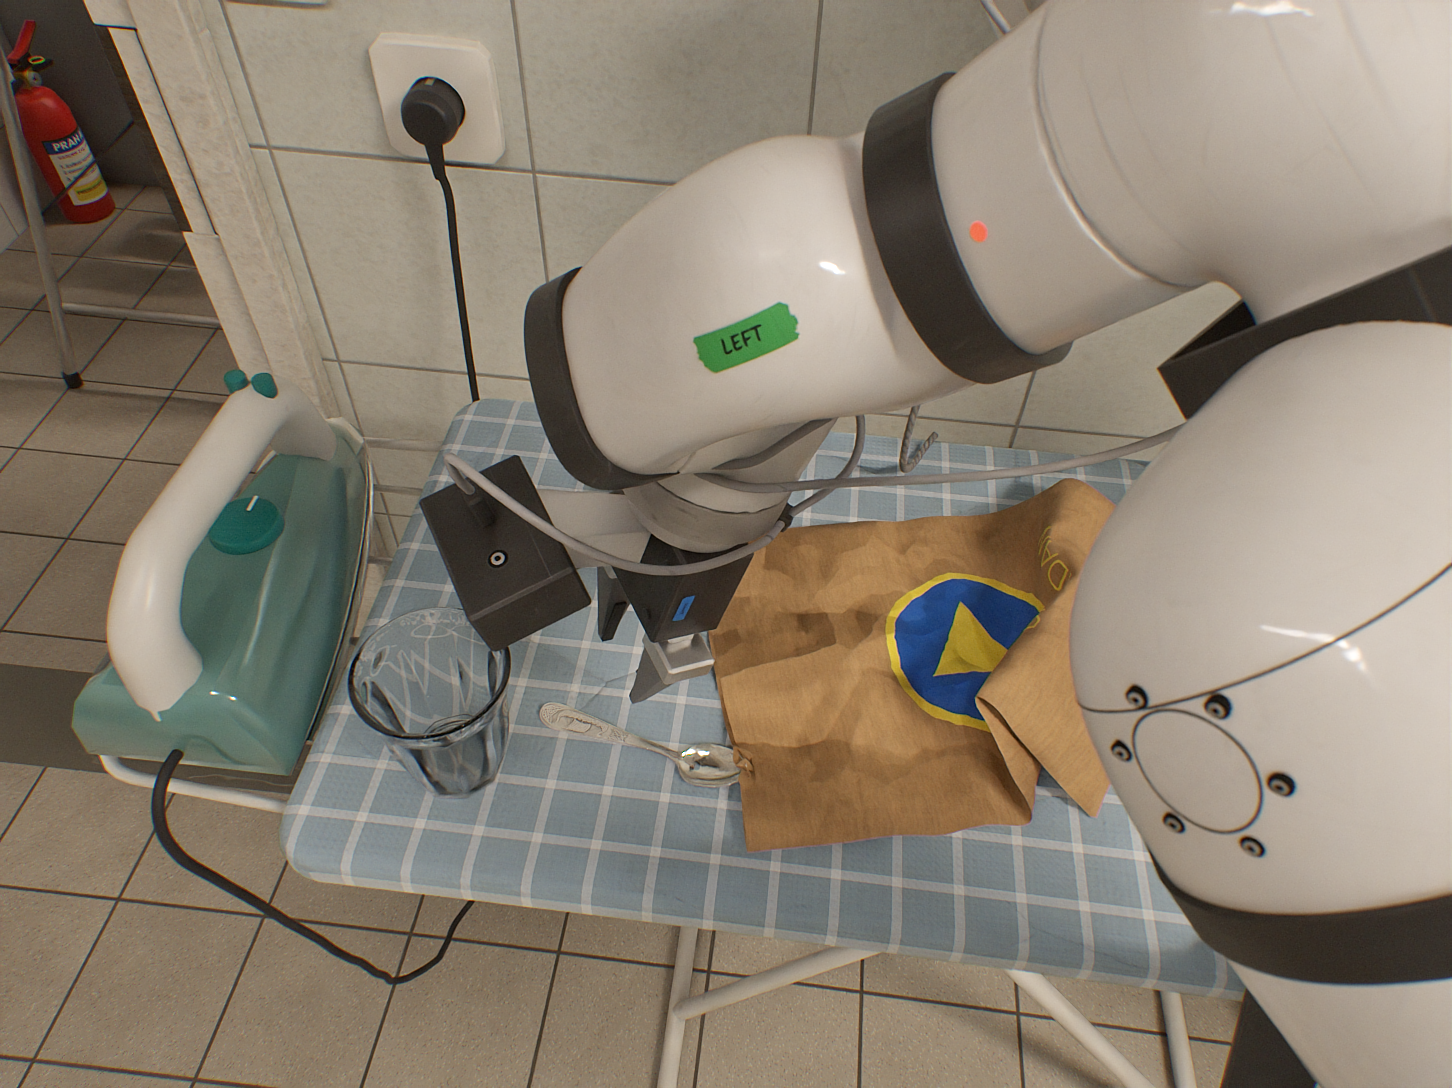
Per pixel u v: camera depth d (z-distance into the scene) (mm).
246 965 1383
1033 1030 1350
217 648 573
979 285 270
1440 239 204
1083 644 193
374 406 982
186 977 1372
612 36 701
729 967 1392
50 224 2483
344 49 731
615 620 562
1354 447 173
